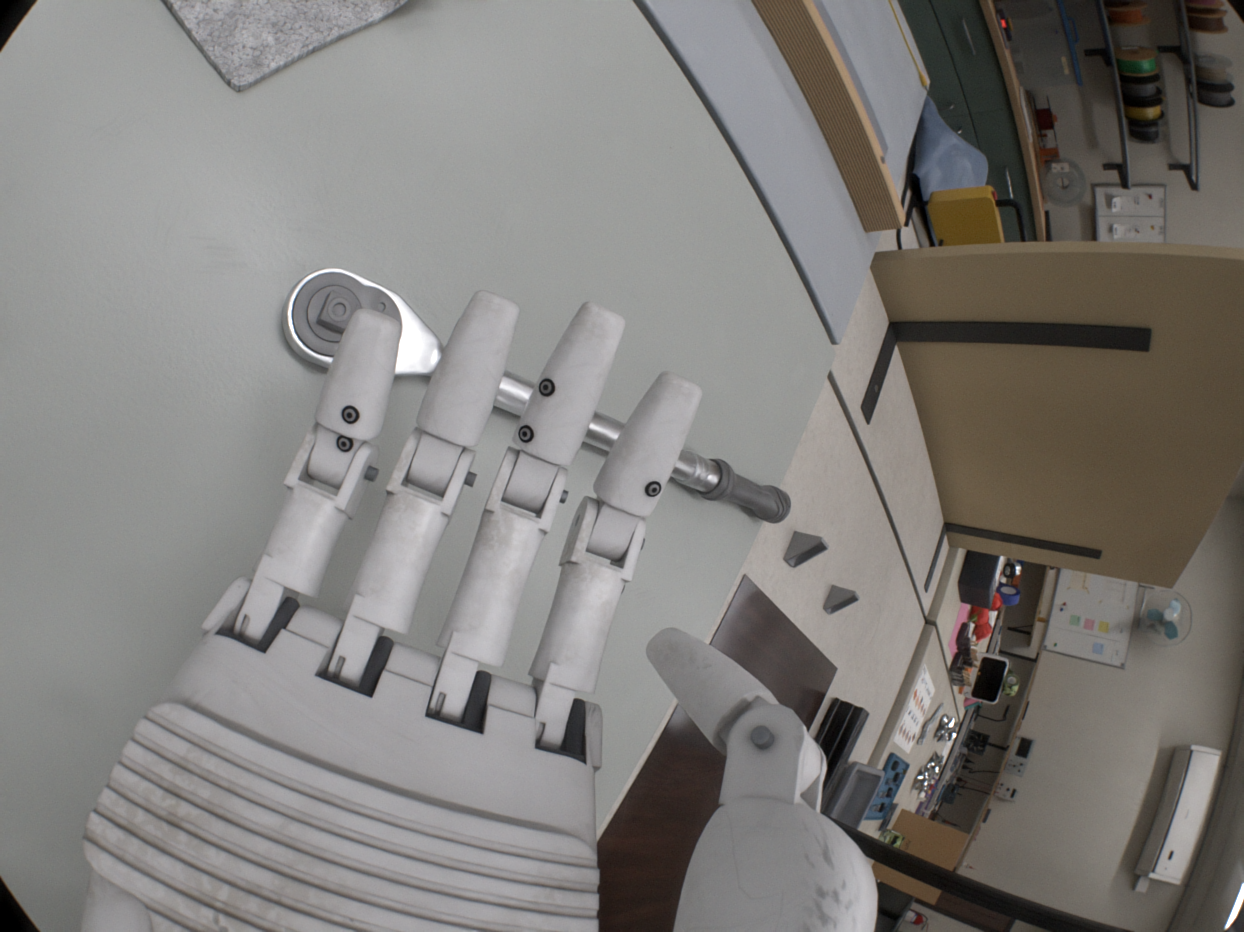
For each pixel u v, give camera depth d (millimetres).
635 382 267
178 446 131
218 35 106
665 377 101
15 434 89
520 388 200
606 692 280
